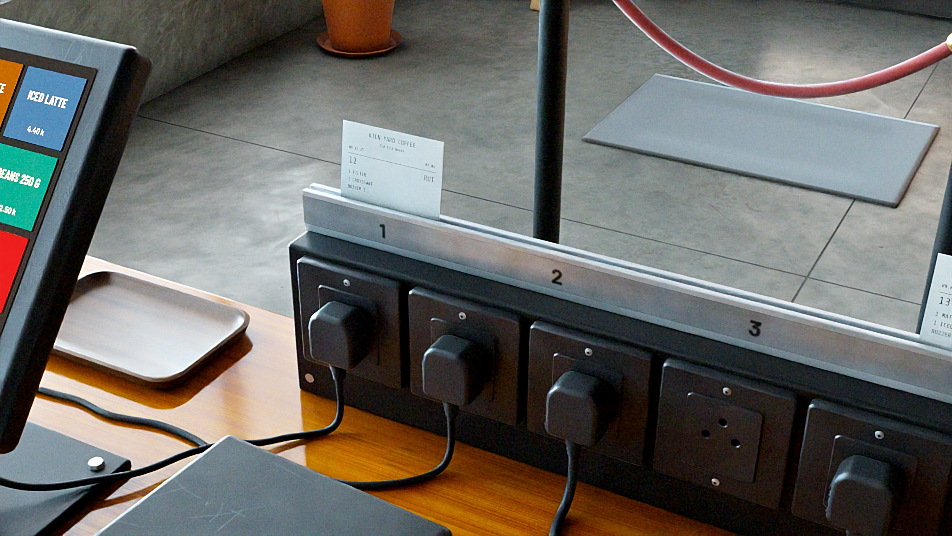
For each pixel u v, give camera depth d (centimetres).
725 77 201.2
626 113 385.3
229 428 91.2
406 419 91.3
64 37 69.1
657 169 352.7
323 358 87.7
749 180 346.9
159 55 393.3
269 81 408.9
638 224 324.1
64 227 66.2
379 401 91.8
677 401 78.1
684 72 417.9
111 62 67.4
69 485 83.6
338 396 90.1
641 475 83.1
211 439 90.1
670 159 357.9
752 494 78.6
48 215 66.6
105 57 67.6
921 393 73.5
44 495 83.5
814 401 74.0
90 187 66.7
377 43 430.2
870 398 73.3
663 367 77.5
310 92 400.9
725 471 78.6
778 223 325.0
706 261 307.5
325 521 60.8
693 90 402.0
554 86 215.5
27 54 69.6
